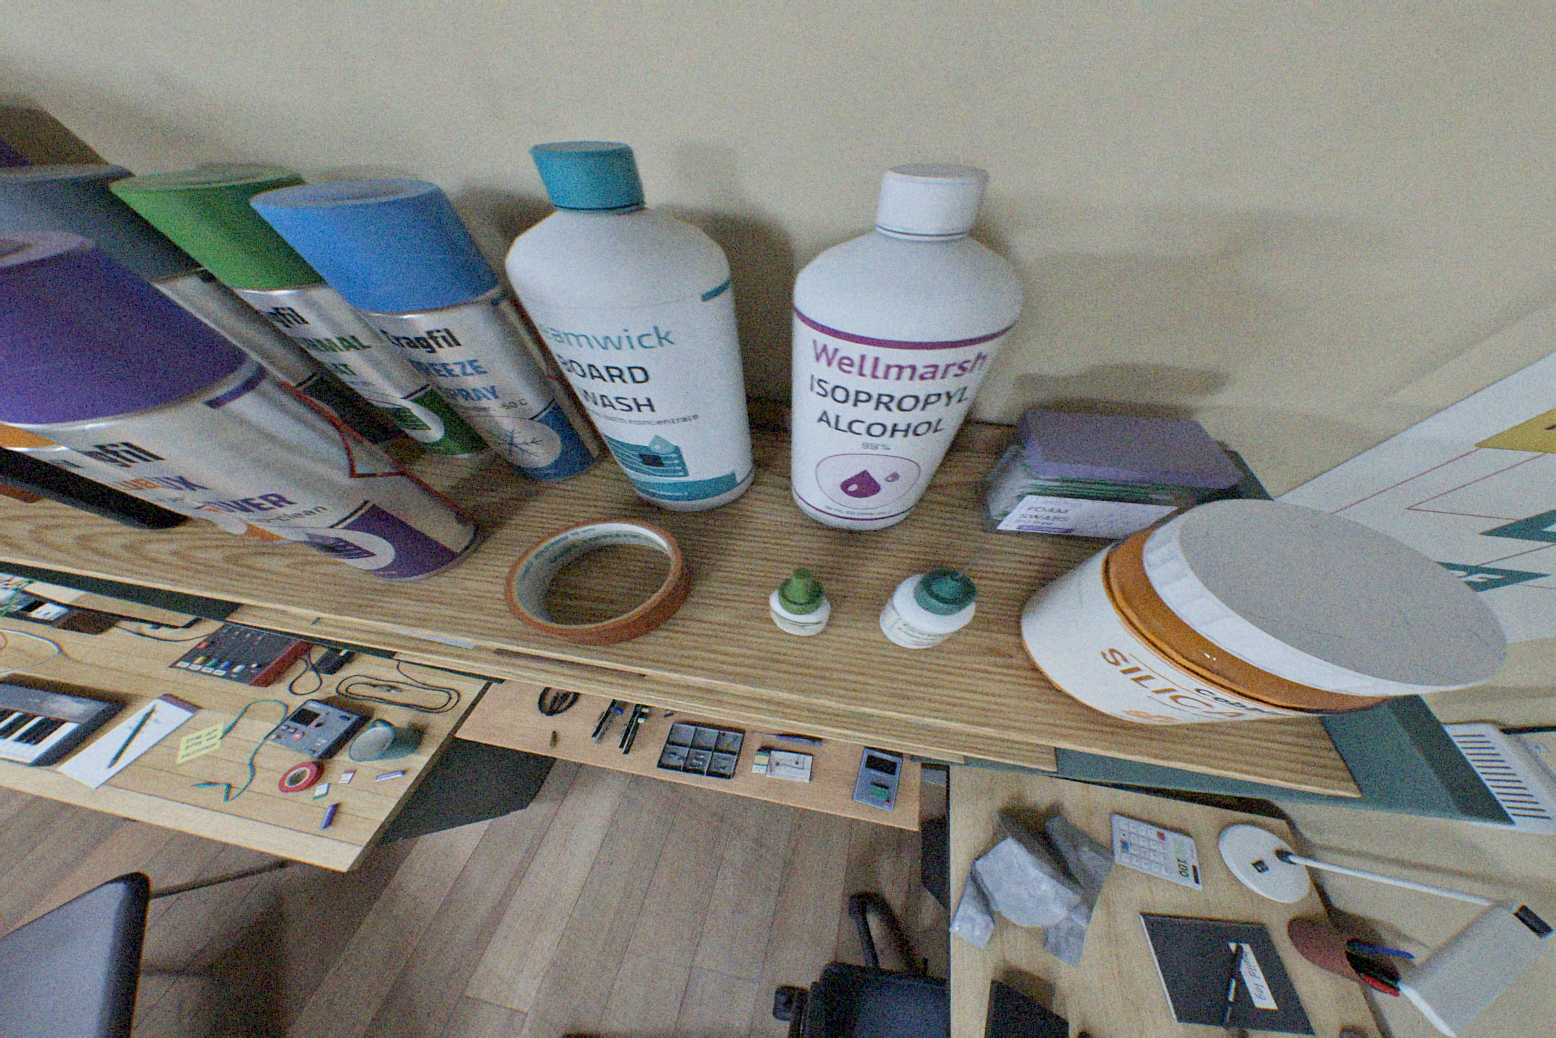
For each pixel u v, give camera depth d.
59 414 0.130
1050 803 0.916
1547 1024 0.577
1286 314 0.234
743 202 0.229
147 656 1.126
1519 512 0.329
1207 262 0.218
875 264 0.146
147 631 1.175
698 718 0.928
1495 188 0.178
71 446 0.142
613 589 0.254
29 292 0.114
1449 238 0.194
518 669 0.456
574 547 0.262
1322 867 0.774
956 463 0.336
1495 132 0.164
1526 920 0.547
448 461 0.333
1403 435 0.286
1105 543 0.281
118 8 0.201
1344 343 0.242
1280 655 0.122
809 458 0.234
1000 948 0.765
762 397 0.357
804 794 0.833
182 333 0.141
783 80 0.185
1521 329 0.221
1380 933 0.748
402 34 0.192
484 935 1.240
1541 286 0.204
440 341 0.208
